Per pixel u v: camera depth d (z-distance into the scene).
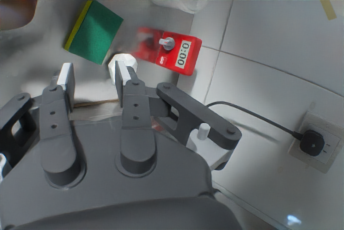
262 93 0.332
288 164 0.310
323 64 0.247
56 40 0.214
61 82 0.099
